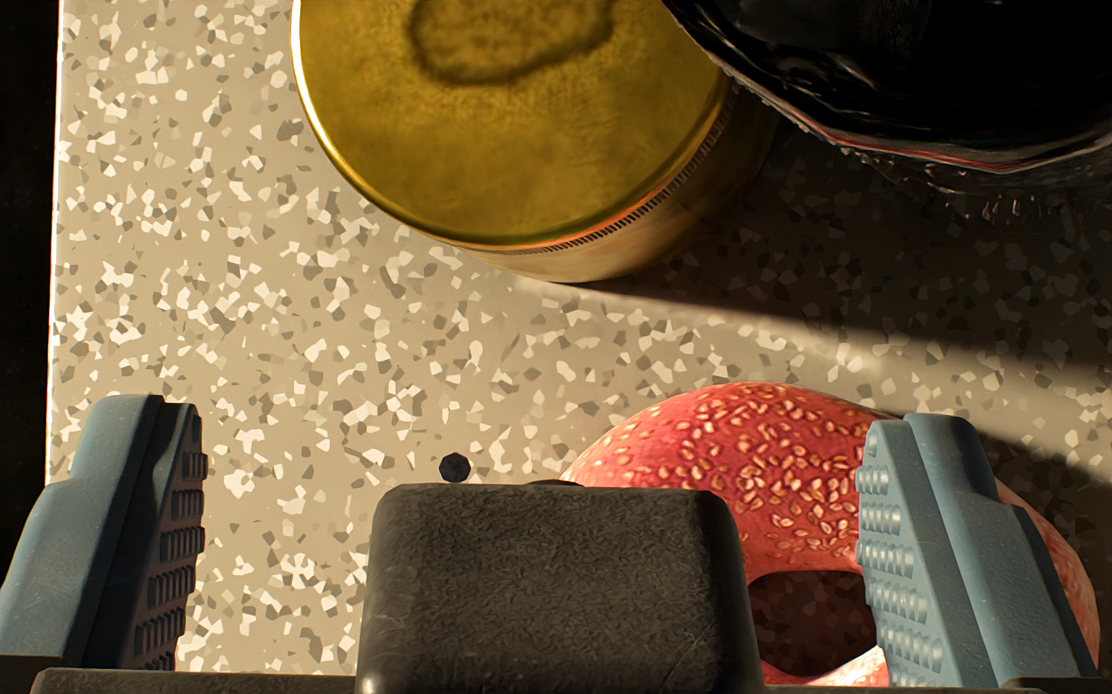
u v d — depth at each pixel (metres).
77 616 0.206
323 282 0.449
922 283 0.423
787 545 0.403
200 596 0.448
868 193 0.427
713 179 0.406
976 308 0.421
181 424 0.243
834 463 0.400
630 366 0.434
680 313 0.433
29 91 1.469
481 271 0.442
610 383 0.434
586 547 0.168
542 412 0.437
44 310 1.453
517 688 0.153
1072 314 0.417
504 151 0.390
